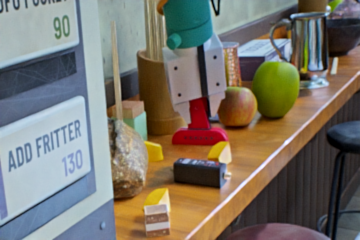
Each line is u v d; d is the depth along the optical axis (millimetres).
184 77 887
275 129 996
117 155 764
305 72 1225
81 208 413
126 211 744
